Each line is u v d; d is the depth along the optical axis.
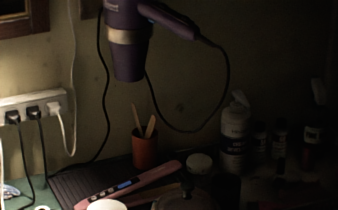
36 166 2.065
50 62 1.946
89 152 2.100
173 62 2.062
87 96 2.023
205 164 2.088
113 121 2.082
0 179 2.047
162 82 2.078
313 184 2.100
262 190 2.097
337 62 2.217
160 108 2.112
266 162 2.197
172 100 2.113
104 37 1.964
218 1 2.025
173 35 2.026
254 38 2.112
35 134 2.022
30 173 2.069
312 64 2.214
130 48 1.806
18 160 2.039
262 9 2.079
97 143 2.096
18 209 1.931
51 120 2.019
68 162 2.092
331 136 2.246
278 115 2.254
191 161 2.098
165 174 1.921
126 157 2.109
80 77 1.992
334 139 2.235
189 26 1.673
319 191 2.086
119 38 1.789
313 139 2.166
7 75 1.924
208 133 2.201
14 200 1.970
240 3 2.049
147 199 1.935
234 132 2.081
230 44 2.095
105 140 2.054
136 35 1.784
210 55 2.090
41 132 1.904
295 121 2.285
